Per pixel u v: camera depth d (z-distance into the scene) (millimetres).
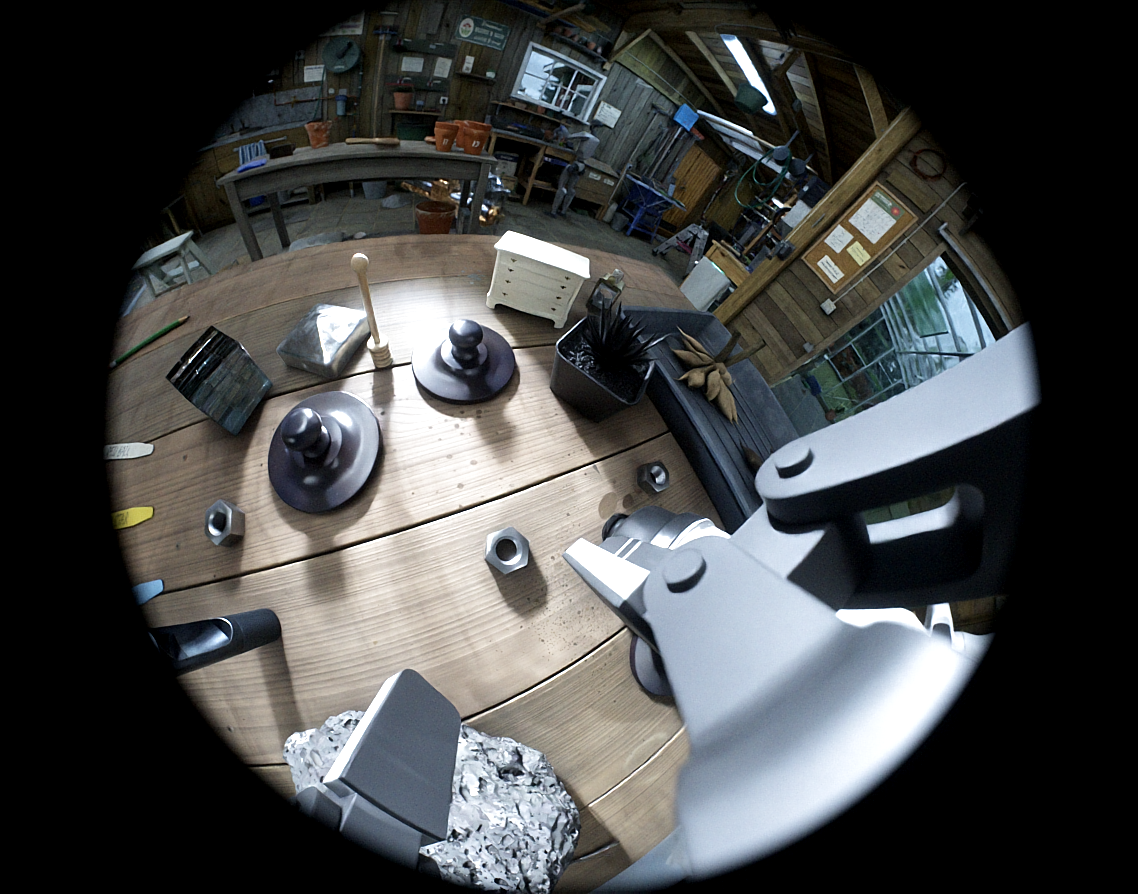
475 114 1501
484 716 107
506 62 1023
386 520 149
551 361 278
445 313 252
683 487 270
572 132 2070
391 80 761
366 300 138
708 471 266
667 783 98
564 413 253
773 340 1391
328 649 88
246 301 143
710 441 248
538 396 250
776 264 1139
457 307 263
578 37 864
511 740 93
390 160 551
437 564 150
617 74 1359
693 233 2733
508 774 66
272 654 64
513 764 71
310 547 114
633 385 229
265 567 90
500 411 226
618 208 3505
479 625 141
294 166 331
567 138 1696
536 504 200
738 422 385
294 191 1067
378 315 216
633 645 166
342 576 117
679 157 2575
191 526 61
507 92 1366
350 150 446
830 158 1117
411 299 242
